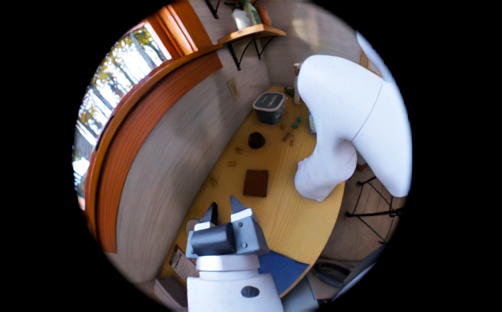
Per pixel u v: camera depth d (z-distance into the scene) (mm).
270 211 327
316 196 262
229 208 379
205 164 464
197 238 74
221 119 459
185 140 336
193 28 116
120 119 101
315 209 272
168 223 328
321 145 135
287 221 289
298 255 205
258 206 350
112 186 109
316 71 70
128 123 135
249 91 562
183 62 172
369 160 54
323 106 89
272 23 231
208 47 196
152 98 171
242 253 63
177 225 378
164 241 301
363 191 659
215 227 85
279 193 350
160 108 205
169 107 228
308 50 319
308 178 236
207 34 168
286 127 485
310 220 260
